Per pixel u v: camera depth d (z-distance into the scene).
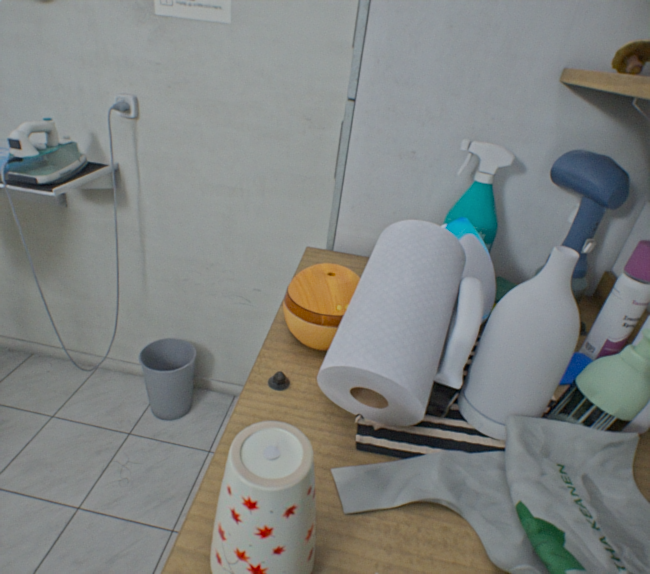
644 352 0.464
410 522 0.425
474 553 0.405
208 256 1.501
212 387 1.787
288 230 1.407
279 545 0.306
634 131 0.750
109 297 1.658
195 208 1.420
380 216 0.897
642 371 0.464
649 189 0.791
